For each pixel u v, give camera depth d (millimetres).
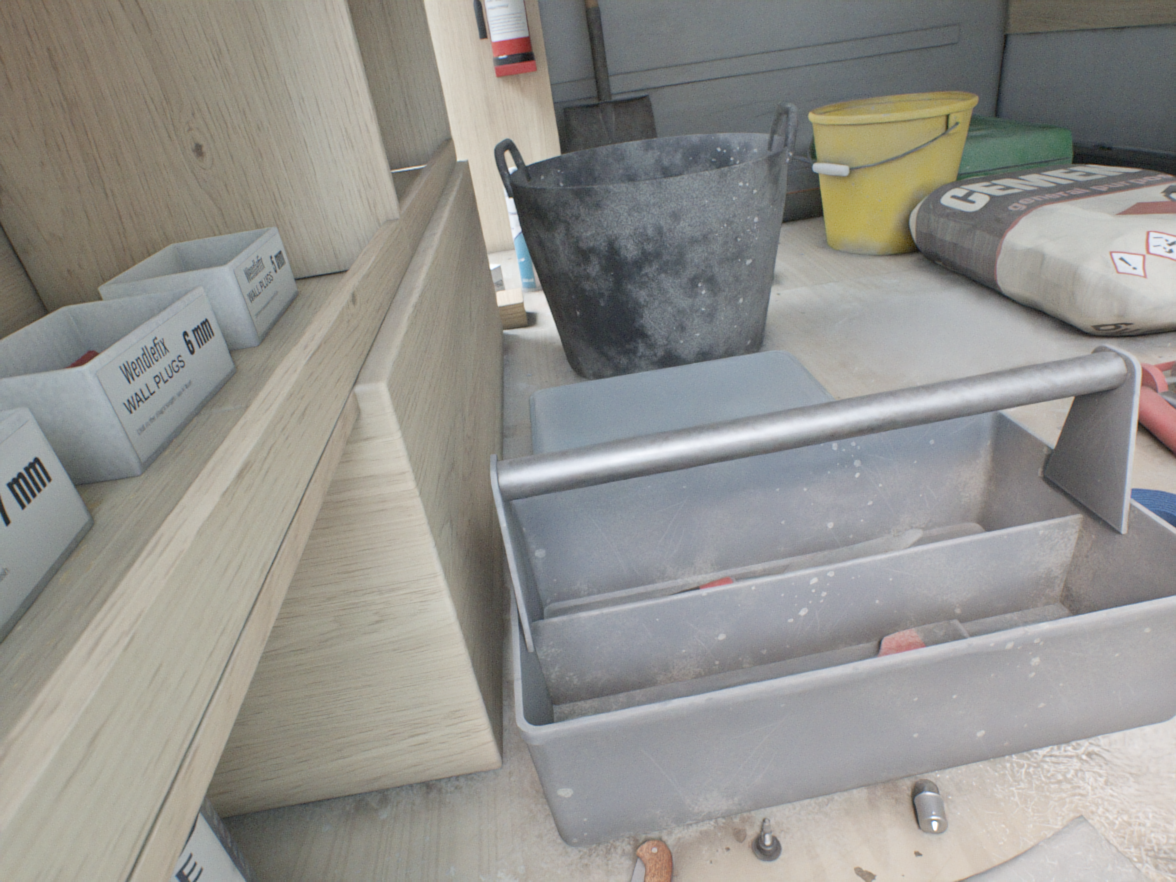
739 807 443
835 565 512
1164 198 996
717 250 898
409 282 520
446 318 610
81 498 290
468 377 690
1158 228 889
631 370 1001
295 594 412
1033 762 453
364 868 452
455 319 667
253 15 484
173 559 178
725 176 849
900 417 446
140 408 307
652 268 896
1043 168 1253
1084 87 1903
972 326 1053
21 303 538
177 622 172
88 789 135
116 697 146
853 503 633
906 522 649
